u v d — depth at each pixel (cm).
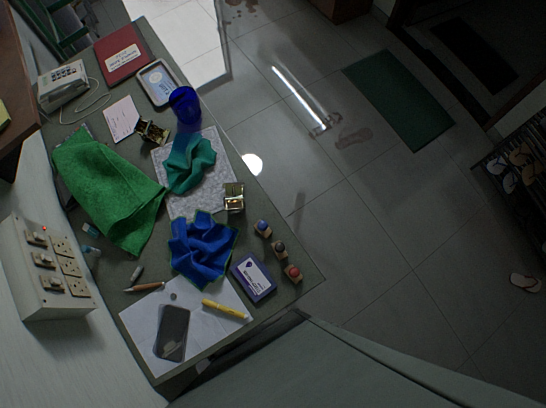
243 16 205.3
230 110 181.9
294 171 171.1
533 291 149.8
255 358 69.9
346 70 190.6
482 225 162.8
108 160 81.9
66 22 145.7
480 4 218.8
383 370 21.9
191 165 86.1
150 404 65.8
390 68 192.0
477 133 179.9
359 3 191.8
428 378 16.6
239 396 41.7
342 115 181.4
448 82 190.9
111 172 83.3
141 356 74.5
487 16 214.5
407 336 146.4
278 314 150.2
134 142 92.0
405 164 172.9
